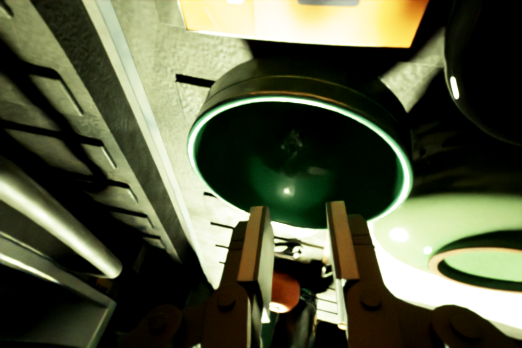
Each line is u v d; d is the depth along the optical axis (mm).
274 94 119
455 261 193
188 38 194
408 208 177
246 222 121
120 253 517
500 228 159
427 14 153
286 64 128
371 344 73
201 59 205
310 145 219
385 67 182
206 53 200
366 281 86
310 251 420
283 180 223
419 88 189
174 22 184
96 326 529
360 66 139
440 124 189
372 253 100
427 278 390
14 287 446
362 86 126
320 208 210
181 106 241
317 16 97
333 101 117
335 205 115
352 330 77
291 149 222
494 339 72
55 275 396
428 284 404
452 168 165
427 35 160
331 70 126
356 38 101
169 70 218
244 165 215
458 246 172
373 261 97
